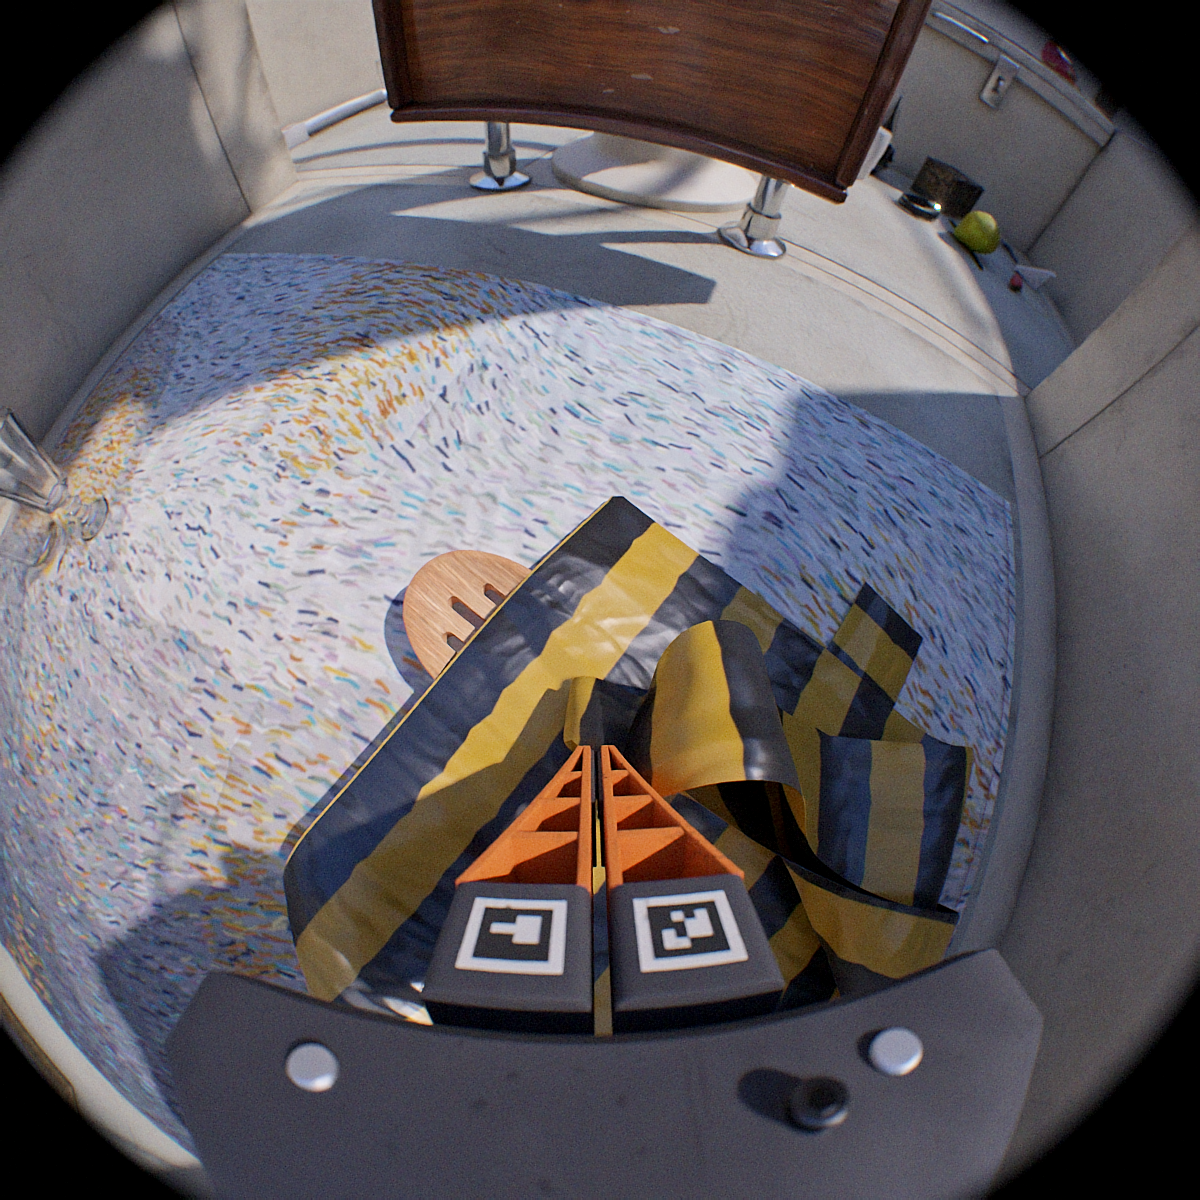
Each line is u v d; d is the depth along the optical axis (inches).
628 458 8.95
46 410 8.52
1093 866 4.64
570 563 7.49
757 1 3.80
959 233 15.78
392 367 9.51
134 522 7.91
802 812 4.39
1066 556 8.77
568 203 12.60
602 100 7.68
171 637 7.16
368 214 12.29
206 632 7.28
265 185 12.74
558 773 4.30
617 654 7.05
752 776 3.82
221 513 8.10
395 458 8.66
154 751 6.39
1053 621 8.62
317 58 13.16
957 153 16.36
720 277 11.44
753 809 5.78
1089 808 5.51
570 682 6.81
